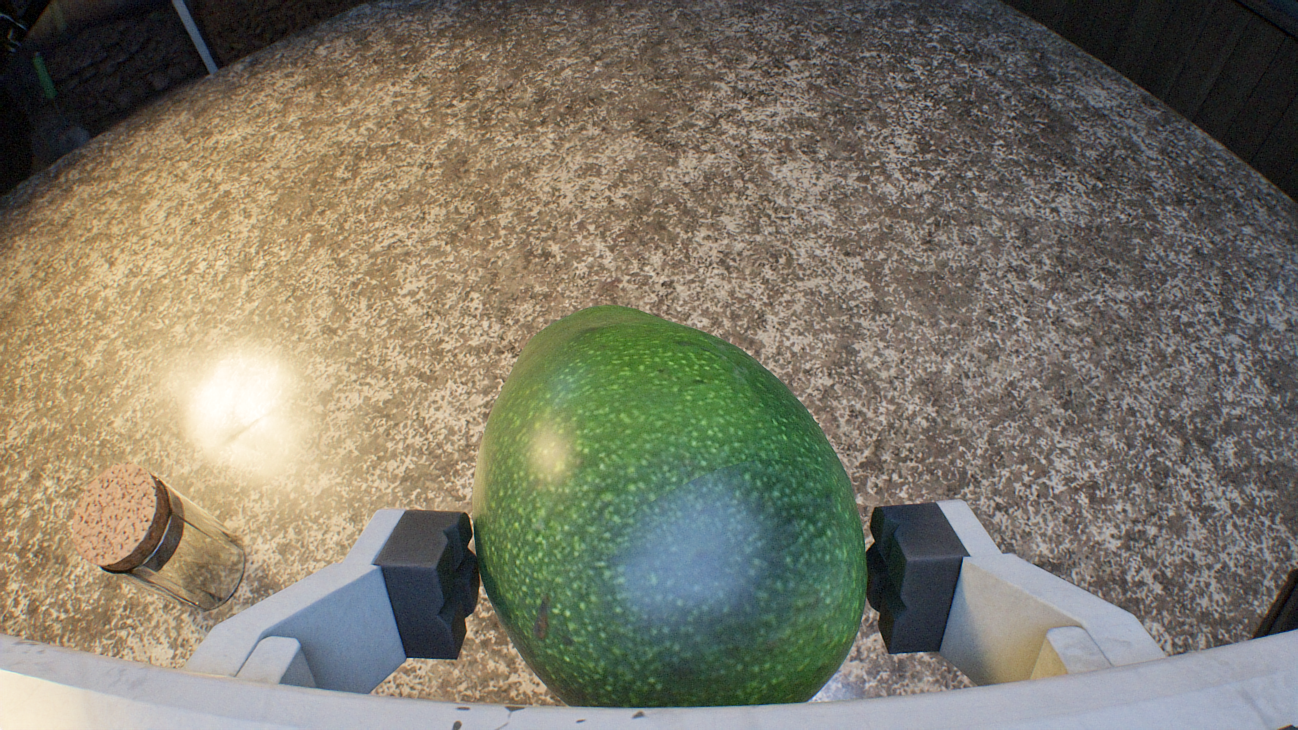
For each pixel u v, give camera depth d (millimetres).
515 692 357
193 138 662
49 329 519
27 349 507
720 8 741
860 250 525
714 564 81
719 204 556
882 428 439
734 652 79
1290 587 345
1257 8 1218
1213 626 349
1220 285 499
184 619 377
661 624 79
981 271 511
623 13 740
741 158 588
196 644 368
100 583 388
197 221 583
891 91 644
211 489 428
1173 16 1440
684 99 639
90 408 468
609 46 699
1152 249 522
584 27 725
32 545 402
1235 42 1330
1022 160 585
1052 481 412
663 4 750
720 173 578
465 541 103
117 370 488
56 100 765
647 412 92
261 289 528
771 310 495
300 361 485
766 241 532
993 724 51
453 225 555
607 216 553
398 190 584
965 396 450
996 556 86
